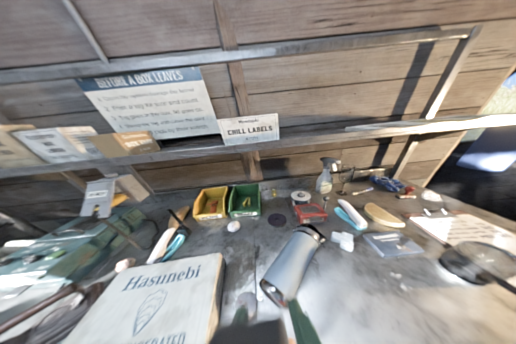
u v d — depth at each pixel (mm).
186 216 644
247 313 125
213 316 267
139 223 606
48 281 369
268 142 370
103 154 436
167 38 430
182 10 399
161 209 723
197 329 238
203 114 519
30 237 960
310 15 423
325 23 436
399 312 274
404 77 541
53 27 400
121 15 396
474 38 427
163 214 678
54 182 710
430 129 382
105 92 457
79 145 421
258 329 52
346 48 424
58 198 774
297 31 442
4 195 736
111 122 512
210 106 504
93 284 367
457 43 489
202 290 293
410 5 426
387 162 790
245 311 122
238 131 418
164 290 301
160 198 773
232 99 543
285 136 542
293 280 297
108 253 474
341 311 284
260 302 311
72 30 406
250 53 414
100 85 445
